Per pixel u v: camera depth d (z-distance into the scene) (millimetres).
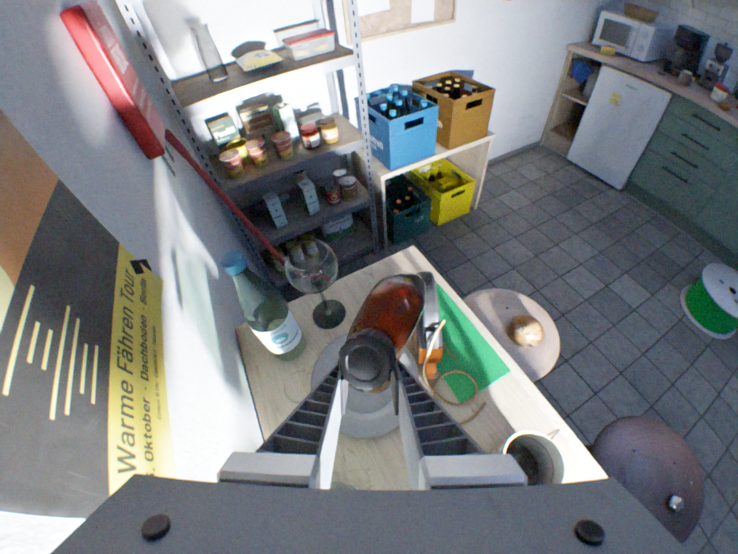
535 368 815
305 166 1404
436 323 500
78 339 217
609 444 669
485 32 1694
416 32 1538
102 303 266
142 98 569
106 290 280
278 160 1412
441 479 78
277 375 608
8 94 221
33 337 175
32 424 148
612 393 1356
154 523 57
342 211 1706
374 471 483
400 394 153
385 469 483
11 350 155
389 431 500
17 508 116
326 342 641
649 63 1715
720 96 1302
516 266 1900
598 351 1494
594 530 52
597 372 1430
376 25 1424
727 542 850
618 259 1829
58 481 147
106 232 323
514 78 2040
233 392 506
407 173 2254
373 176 1736
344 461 498
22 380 154
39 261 206
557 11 1764
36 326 181
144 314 333
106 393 221
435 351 520
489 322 919
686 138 1583
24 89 248
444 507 65
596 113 2069
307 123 1391
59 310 209
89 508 158
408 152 1603
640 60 1708
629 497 60
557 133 2528
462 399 533
